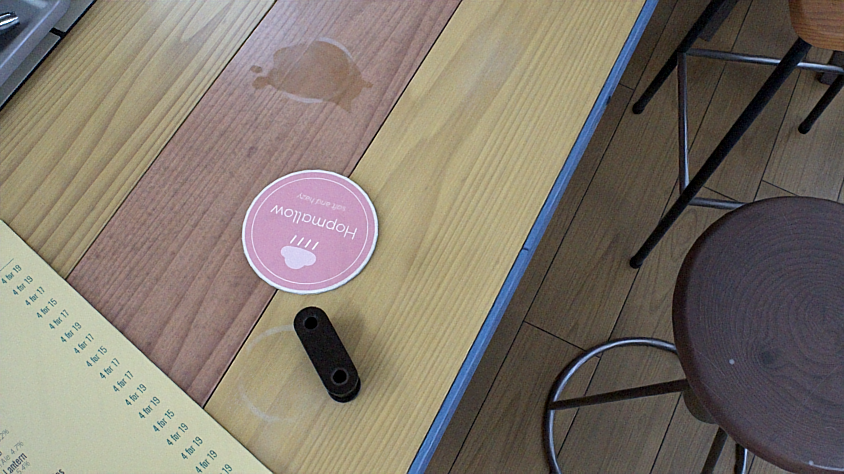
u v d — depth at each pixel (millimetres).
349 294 533
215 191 566
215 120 592
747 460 1487
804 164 1780
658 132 1814
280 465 486
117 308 528
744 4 1978
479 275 539
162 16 634
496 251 547
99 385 503
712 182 1759
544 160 578
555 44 623
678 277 864
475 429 1528
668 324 1618
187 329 522
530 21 632
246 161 577
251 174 572
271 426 496
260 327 523
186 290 534
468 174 573
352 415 499
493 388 1562
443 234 552
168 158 578
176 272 540
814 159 1786
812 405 793
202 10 636
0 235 548
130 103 598
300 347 518
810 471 768
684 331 826
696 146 1799
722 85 1871
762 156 1789
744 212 883
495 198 564
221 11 636
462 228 554
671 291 1649
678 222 1717
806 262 860
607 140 1805
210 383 507
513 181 570
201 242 549
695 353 814
